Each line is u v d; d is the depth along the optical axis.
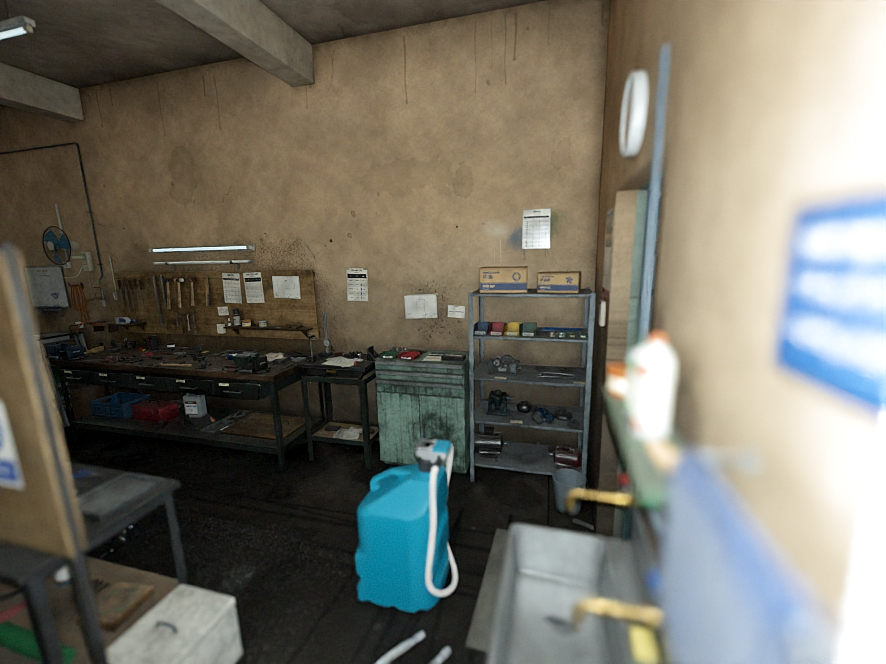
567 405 3.257
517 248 3.122
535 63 2.838
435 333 3.448
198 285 4.002
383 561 1.960
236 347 4.067
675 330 1.009
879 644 0.200
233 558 2.370
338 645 1.824
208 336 4.139
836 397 0.434
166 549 2.456
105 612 1.722
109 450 3.765
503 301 3.233
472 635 1.854
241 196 3.705
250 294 3.851
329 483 3.132
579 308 3.084
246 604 2.052
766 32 0.608
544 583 1.388
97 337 4.587
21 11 2.734
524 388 3.328
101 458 3.615
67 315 4.651
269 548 2.445
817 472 0.461
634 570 1.213
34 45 3.164
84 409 4.196
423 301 3.417
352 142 3.316
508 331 2.996
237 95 3.516
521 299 3.191
